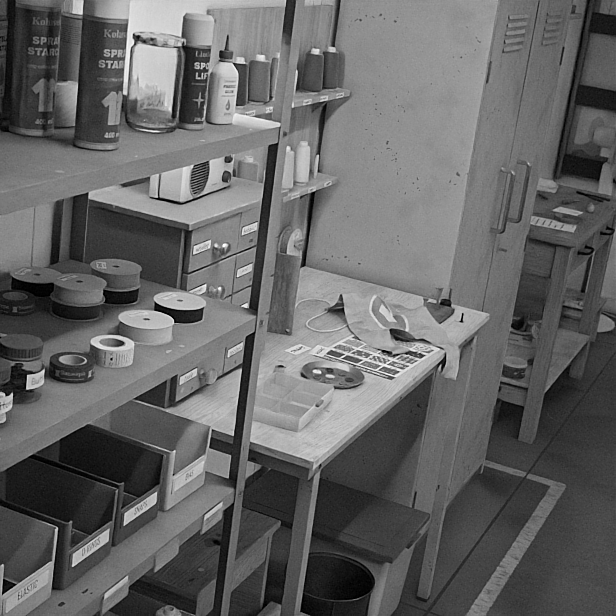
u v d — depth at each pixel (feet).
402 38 10.976
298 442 7.957
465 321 10.862
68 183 5.244
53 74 5.857
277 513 11.148
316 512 11.252
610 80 21.141
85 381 6.121
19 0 5.713
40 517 6.358
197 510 7.464
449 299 11.447
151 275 7.979
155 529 7.177
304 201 11.552
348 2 11.110
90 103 5.717
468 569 12.610
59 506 6.915
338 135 11.459
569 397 17.749
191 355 6.747
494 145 11.613
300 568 8.125
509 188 12.062
